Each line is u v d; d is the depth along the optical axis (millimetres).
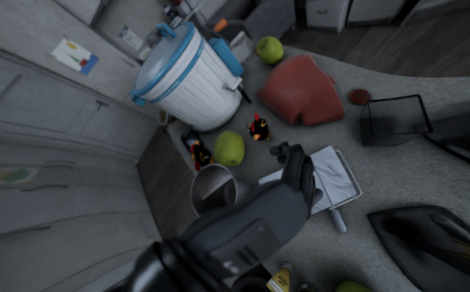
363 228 248
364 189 269
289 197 84
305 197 94
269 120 436
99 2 1076
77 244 1110
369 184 266
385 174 256
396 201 237
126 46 1506
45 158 1482
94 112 1672
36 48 984
